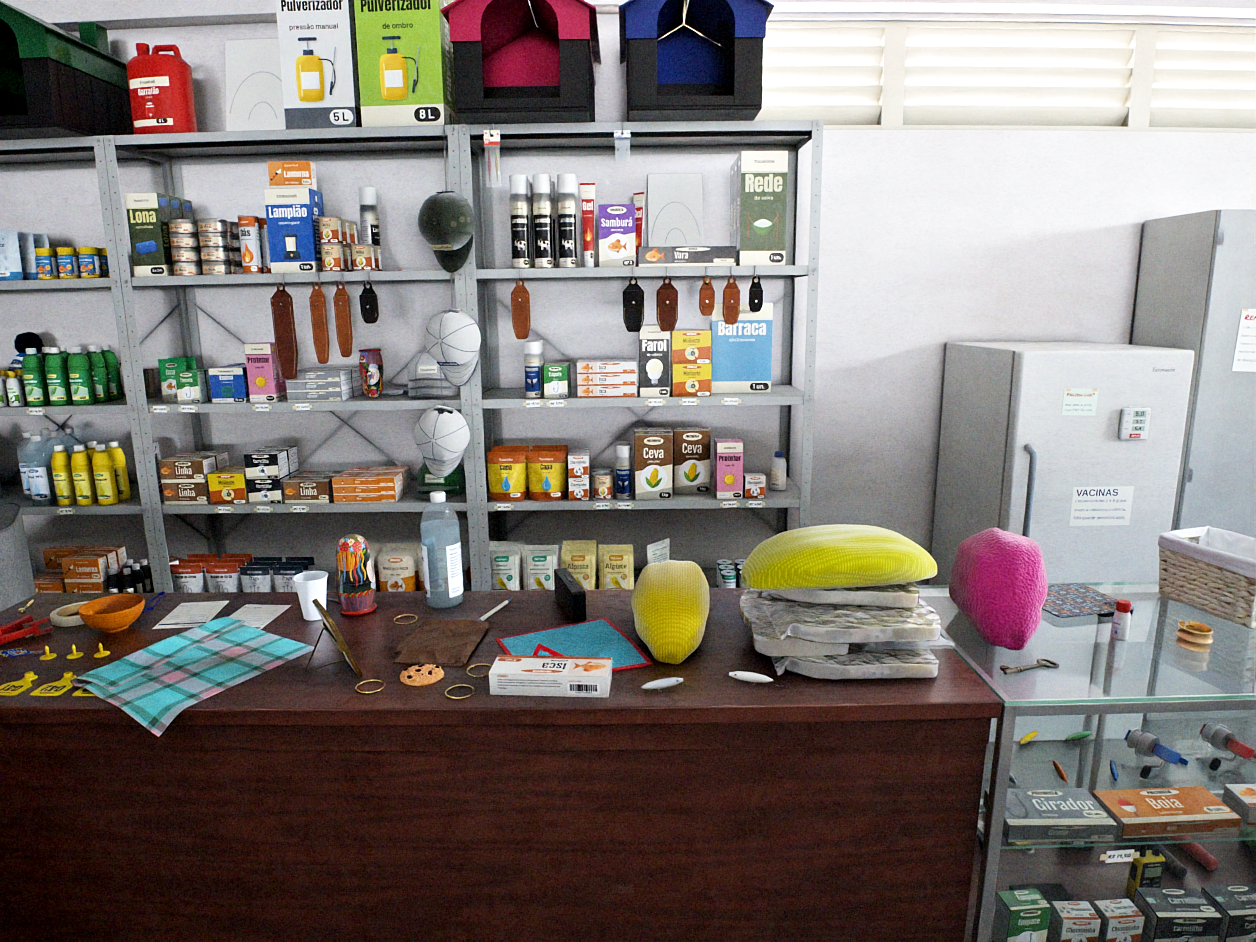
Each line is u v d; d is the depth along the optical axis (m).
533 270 2.592
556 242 2.746
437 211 2.448
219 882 1.392
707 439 2.810
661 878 1.386
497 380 3.058
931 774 1.341
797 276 2.883
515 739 1.319
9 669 1.426
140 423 2.699
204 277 2.598
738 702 1.292
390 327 3.022
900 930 1.410
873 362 3.046
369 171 2.900
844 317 3.009
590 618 1.649
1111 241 2.945
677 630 1.434
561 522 3.185
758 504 2.757
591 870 1.383
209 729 1.318
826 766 1.338
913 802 1.353
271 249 2.592
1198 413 2.663
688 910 1.400
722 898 1.395
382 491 2.766
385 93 2.492
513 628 1.602
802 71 2.852
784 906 1.398
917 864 1.380
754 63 2.318
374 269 2.637
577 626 1.602
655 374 2.677
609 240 2.584
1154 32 2.804
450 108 2.580
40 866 1.388
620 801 1.353
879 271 2.972
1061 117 2.895
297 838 1.372
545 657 1.376
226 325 3.021
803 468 2.727
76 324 3.020
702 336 2.648
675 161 2.891
